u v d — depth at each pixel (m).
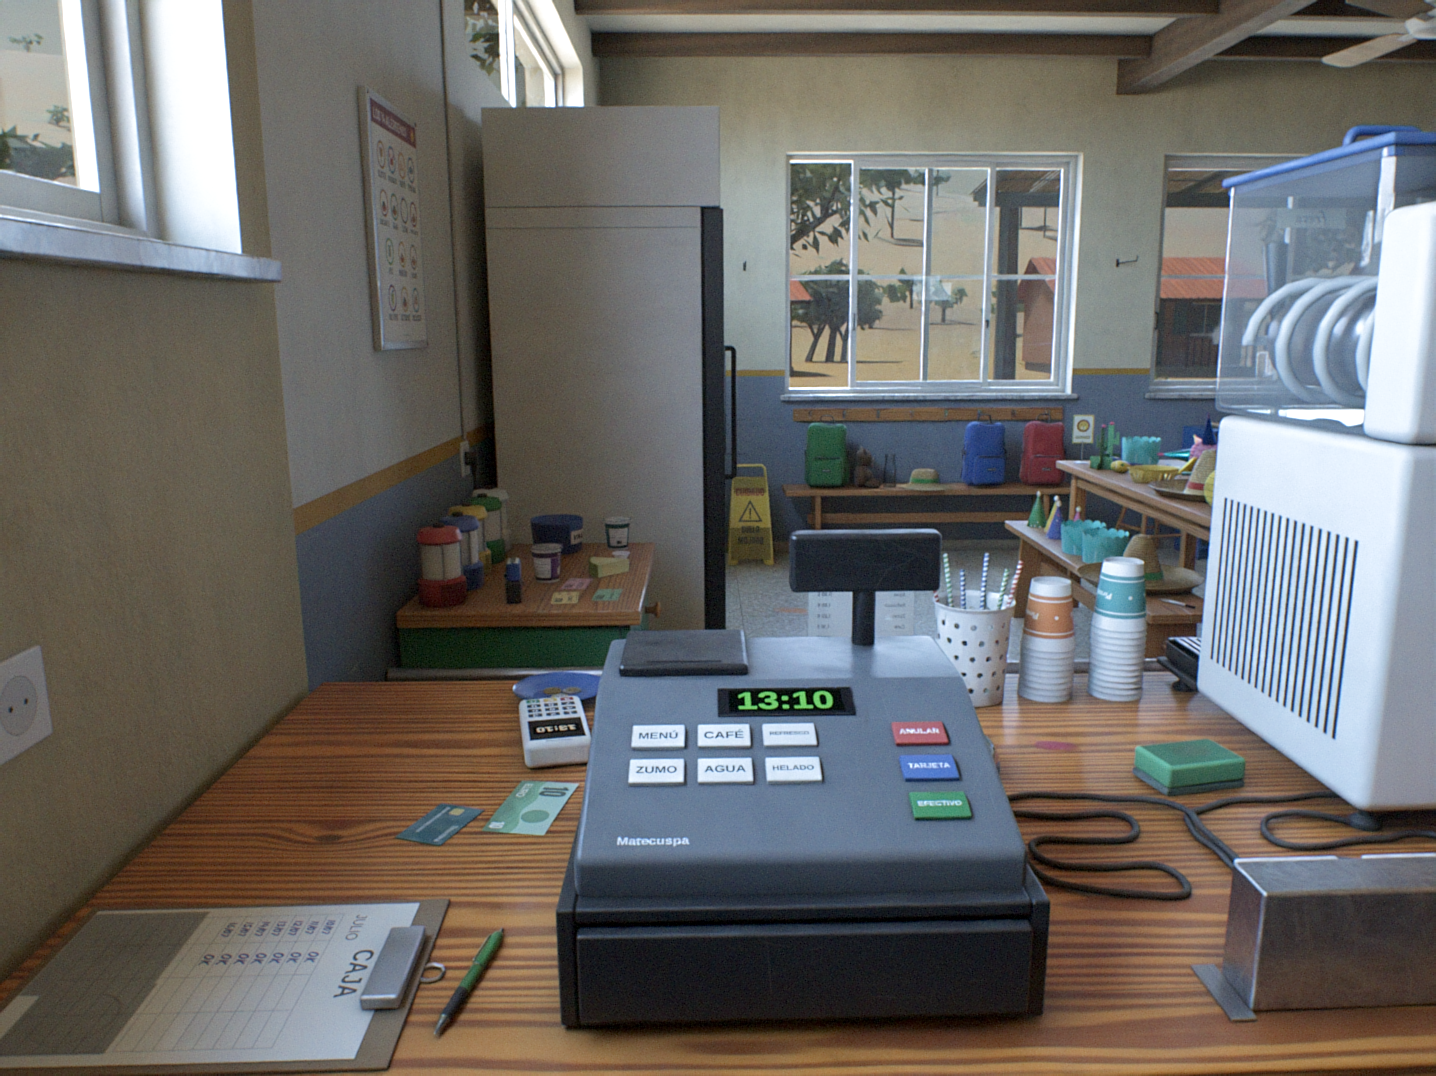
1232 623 1.299
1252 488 1.248
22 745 0.893
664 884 0.776
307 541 1.570
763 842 0.786
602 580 2.192
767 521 6.457
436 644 1.974
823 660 1.019
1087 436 5.294
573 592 2.090
